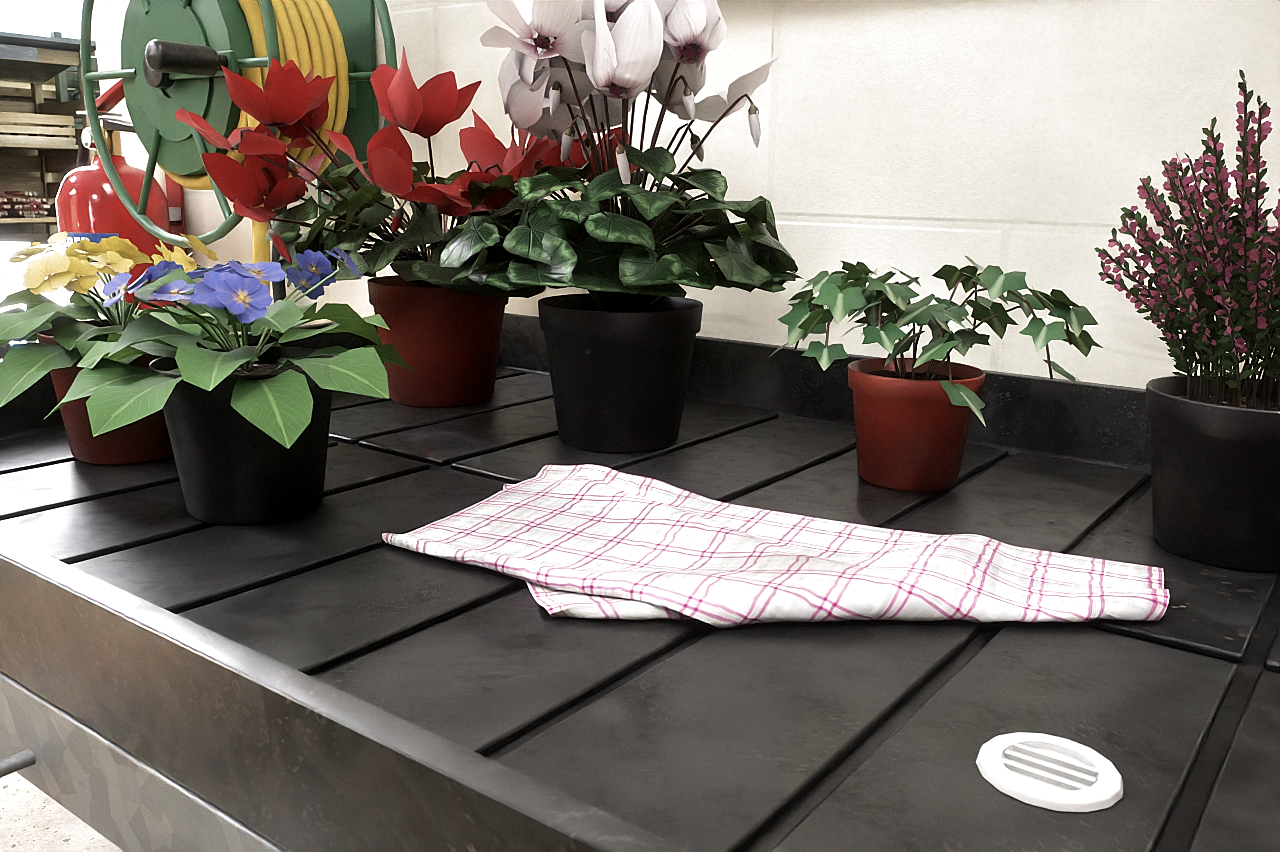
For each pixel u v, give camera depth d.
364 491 0.680
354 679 0.426
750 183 1.013
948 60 0.882
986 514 0.656
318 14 1.161
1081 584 0.536
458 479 0.711
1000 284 0.651
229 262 0.579
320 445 0.627
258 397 0.554
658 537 0.583
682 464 0.759
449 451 0.783
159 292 0.581
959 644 0.470
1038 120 0.847
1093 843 0.328
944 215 0.906
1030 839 0.329
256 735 0.314
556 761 0.368
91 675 0.378
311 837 0.310
